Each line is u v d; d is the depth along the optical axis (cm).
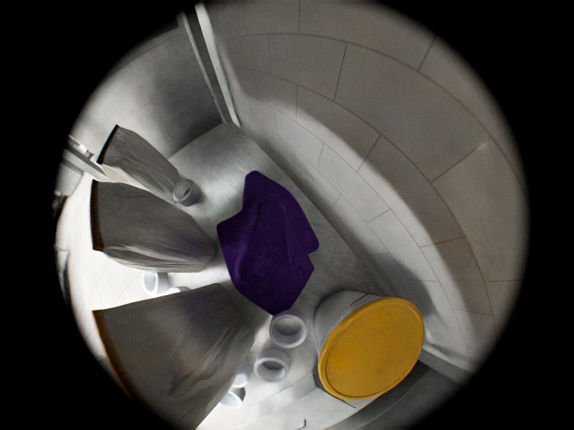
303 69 16.3
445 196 12.1
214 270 38.3
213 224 42.6
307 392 20.9
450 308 16.8
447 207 12.5
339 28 7.0
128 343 6.8
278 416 16.2
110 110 19.3
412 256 23.4
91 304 38.7
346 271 38.6
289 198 45.1
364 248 40.6
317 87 17.8
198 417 5.6
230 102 53.9
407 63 6.1
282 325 33.9
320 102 20.0
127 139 21.7
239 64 25.9
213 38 20.6
